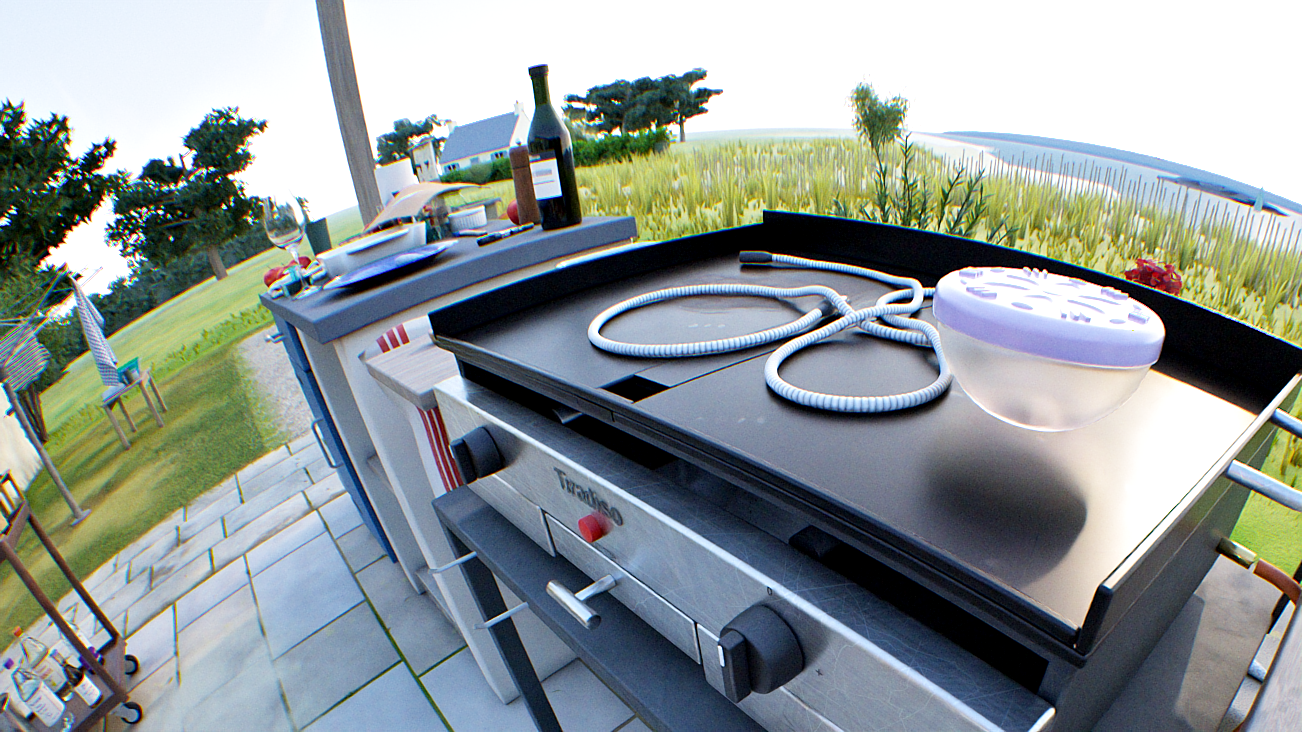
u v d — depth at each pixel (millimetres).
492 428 426
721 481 483
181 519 2205
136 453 3135
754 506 472
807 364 359
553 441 382
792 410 314
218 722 1368
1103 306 255
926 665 247
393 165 1166
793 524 451
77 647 1109
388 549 1581
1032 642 227
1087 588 221
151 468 2812
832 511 247
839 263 561
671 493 331
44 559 2278
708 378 348
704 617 345
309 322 677
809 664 294
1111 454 290
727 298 470
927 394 315
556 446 377
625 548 370
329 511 2034
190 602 1743
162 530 2168
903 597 434
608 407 322
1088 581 223
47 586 2040
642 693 428
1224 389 373
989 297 249
